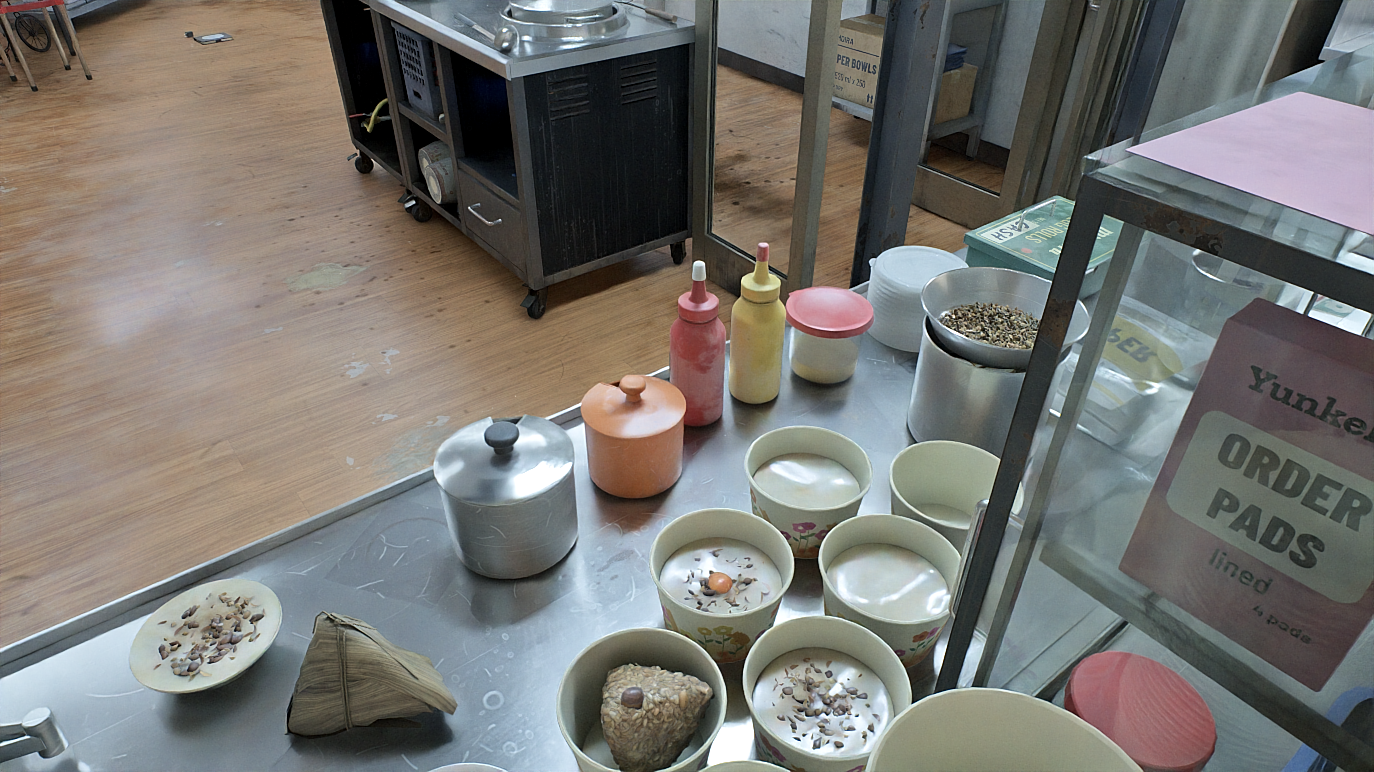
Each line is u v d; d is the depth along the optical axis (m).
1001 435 0.911
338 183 3.481
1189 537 0.430
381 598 0.797
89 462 2.115
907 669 0.741
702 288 0.919
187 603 0.750
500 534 0.775
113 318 2.645
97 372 2.418
